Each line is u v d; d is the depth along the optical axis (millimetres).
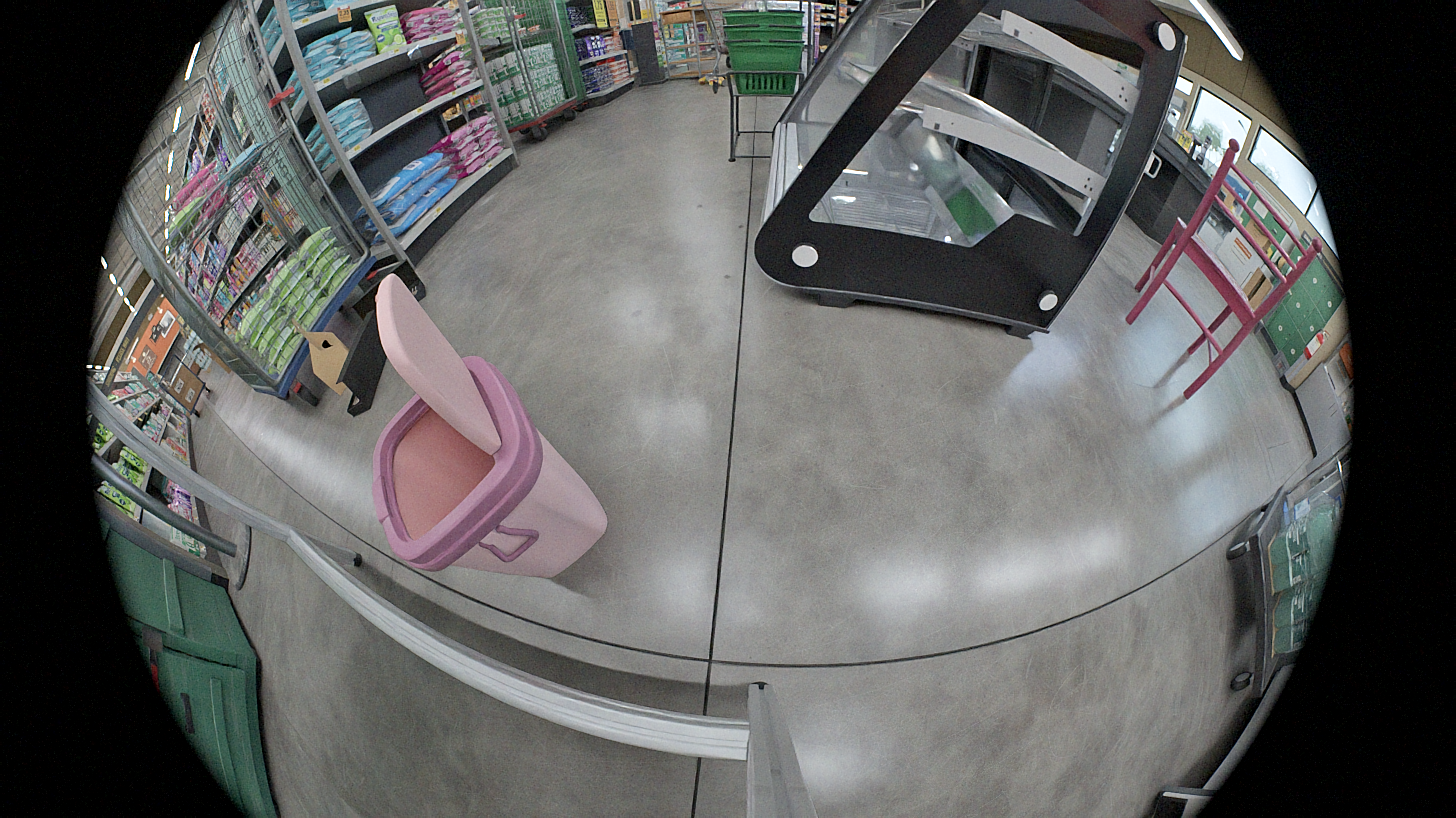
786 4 6237
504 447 290
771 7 1631
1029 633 365
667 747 211
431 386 194
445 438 399
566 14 1691
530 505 331
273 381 540
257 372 469
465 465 445
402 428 326
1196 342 554
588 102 2573
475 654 269
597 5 1803
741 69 968
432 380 199
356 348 680
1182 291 862
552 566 460
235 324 1473
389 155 1064
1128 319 701
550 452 408
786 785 125
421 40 654
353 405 715
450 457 417
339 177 809
